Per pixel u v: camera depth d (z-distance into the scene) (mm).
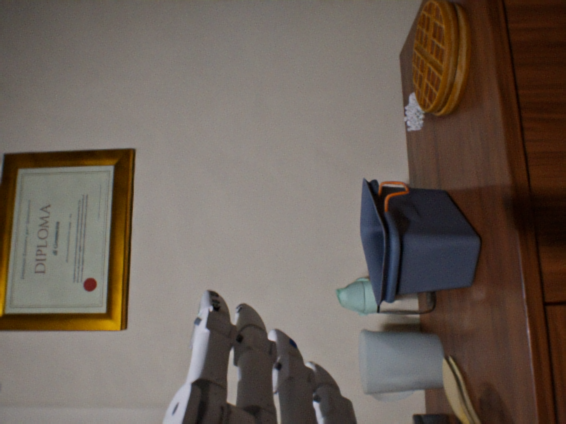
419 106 740
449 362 697
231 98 1018
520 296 467
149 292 939
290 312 920
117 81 1038
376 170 972
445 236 562
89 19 1074
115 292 917
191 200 975
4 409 903
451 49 576
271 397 145
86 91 1036
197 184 981
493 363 537
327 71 1022
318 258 940
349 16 1048
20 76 1052
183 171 989
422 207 641
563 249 476
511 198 483
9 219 959
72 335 927
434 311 781
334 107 1005
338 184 969
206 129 1006
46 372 914
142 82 1035
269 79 1024
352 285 778
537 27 528
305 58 1031
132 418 890
